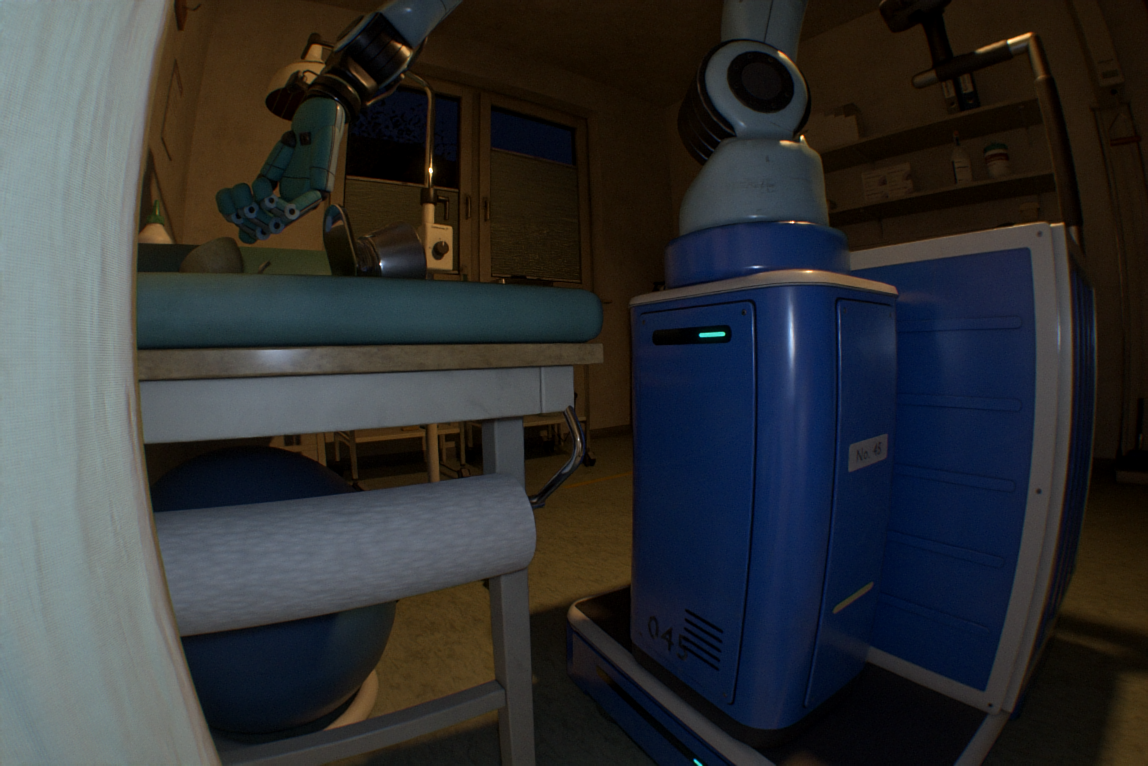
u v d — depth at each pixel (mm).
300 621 476
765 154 403
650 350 491
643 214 3394
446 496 364
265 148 2026
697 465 430
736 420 387
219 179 1915
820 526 345
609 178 3217
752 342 370
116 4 79
